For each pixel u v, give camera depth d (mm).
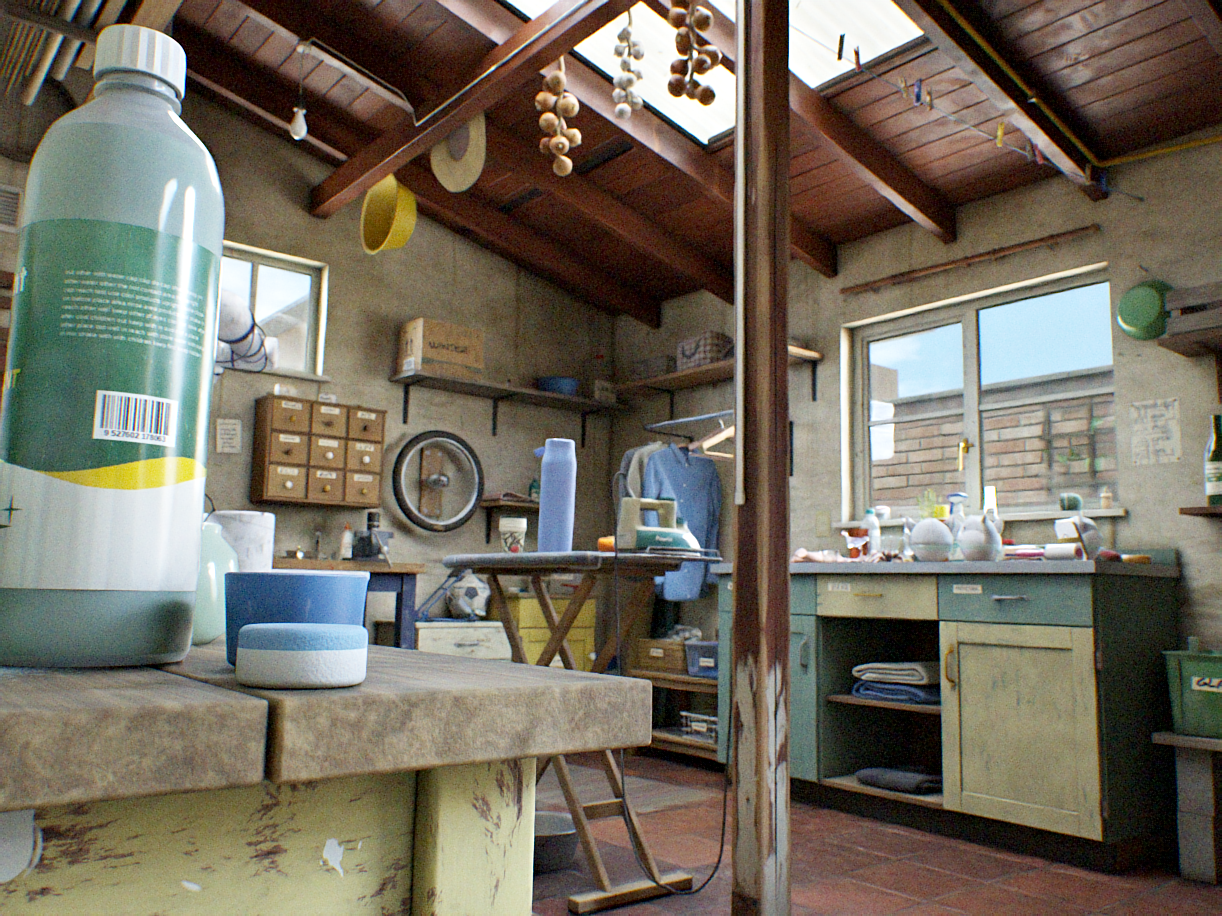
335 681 312
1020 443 5459
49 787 245
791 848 3065
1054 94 3341
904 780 3414
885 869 2853
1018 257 3837
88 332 373
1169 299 3171
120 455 373
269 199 4567
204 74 4011
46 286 376
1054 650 2999
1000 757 3099
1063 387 5299
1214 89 3172
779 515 2265
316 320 4759
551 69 3580
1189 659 2878
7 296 3852
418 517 4774
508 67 3346
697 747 4389
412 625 4213
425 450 4935
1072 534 3108
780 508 2269
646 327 5571
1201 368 3283
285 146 4639
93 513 366
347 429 4518
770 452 2265
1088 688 2902
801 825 3374
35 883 274
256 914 310
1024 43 3146
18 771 242
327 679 310
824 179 4070
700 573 4760
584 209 4413
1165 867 2944
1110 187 3582
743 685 2225
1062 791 2938
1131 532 3406
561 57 3291
